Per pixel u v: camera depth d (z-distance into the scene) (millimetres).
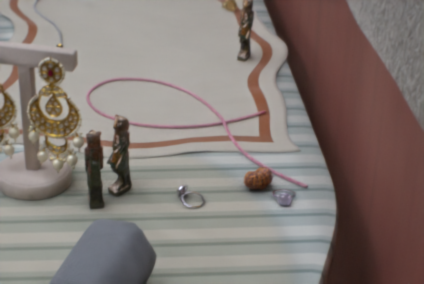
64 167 826
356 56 861
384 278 784
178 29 1142
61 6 1203
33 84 783
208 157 875
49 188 805
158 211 795
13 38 1112
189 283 711
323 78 1011
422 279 679
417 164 686
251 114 943
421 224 680
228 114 949
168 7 1206
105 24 1152
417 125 683
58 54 757
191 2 1223
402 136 723
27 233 763
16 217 783
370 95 816
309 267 731
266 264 733
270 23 1168
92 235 669
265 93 984
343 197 933
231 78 1020
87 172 786
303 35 1117
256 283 712
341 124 933
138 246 672
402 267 731
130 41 1107
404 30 708
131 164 861
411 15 688
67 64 759
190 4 1216
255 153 883
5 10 1193
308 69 1094
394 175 748
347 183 914
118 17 1172
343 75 917
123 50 1083
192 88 997
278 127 926
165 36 1122
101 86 999
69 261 644
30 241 754
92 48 1088
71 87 997
